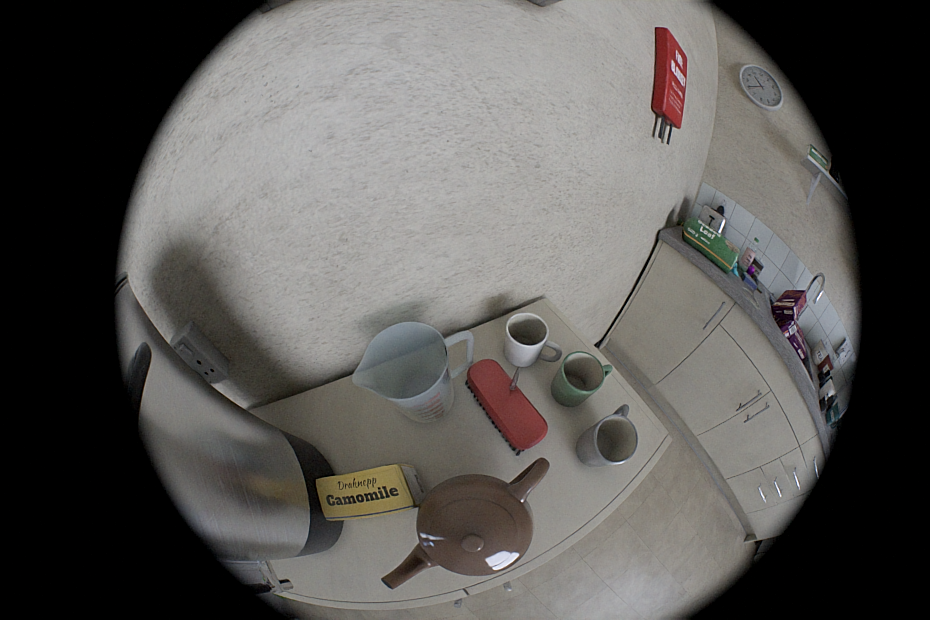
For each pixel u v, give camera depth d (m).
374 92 0.130
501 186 0.291
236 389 0.210
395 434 0.289
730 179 0.534
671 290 0.773
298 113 0.099
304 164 0.141
